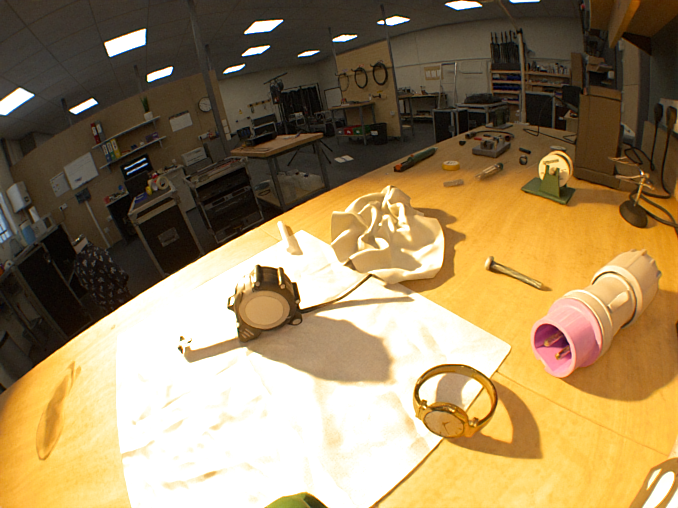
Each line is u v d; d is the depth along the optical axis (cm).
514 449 11.2
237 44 410.8
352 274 29.5
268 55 596.8
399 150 432.4
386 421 15.2
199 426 15.8
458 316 21.7
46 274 128.1
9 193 160.6
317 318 24.7
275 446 14.5
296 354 21.4
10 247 153.6
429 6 358.1
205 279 34.2
